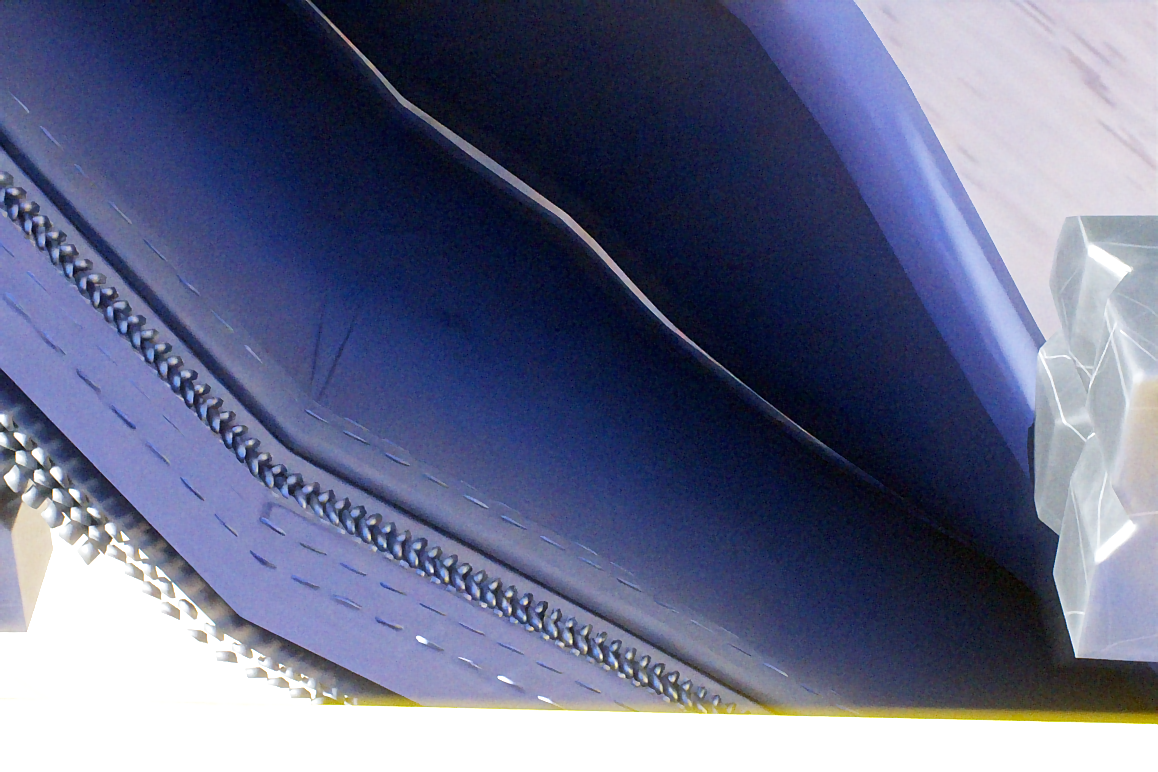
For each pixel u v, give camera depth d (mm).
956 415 140
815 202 138
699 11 129
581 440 143
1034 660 173
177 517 94
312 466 113
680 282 186
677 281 186
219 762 66
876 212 124
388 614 99
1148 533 104
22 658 210
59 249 103
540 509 125
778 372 184
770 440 197
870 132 117
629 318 196
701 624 121
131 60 137
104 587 209
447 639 100
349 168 168
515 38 159
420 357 138
